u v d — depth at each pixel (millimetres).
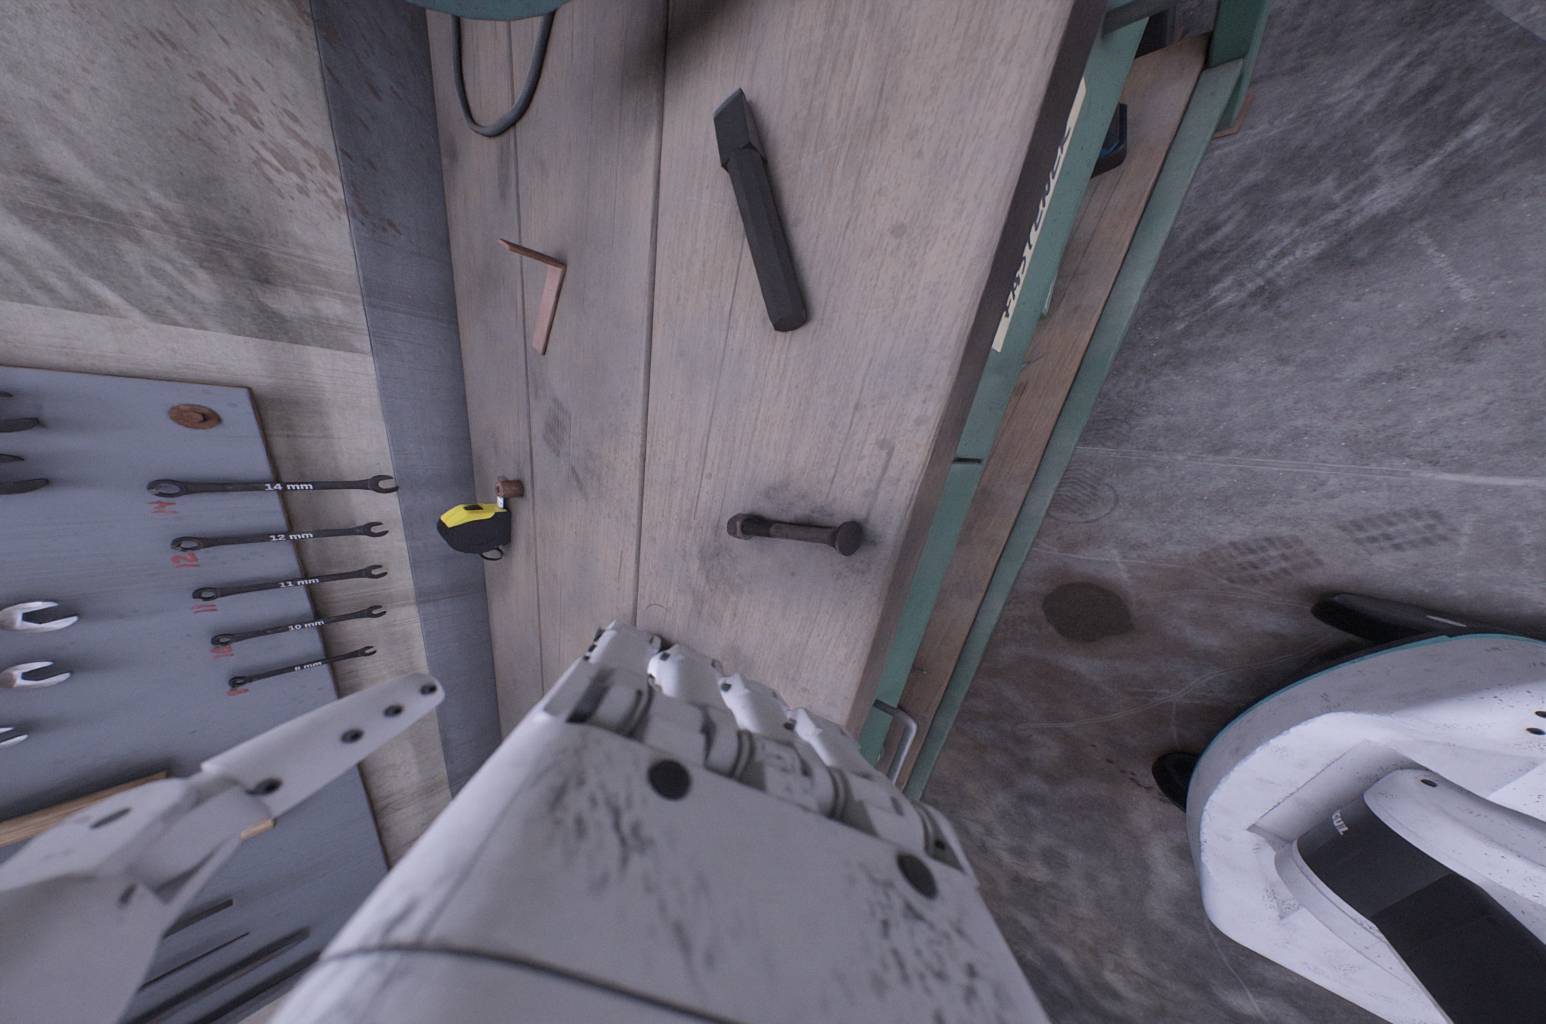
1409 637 491
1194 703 775
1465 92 509
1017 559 783
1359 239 574
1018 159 149
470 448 637
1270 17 588
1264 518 677
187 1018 628
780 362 230
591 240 324
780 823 54
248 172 415
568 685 61
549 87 323
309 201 448
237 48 388
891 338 188
